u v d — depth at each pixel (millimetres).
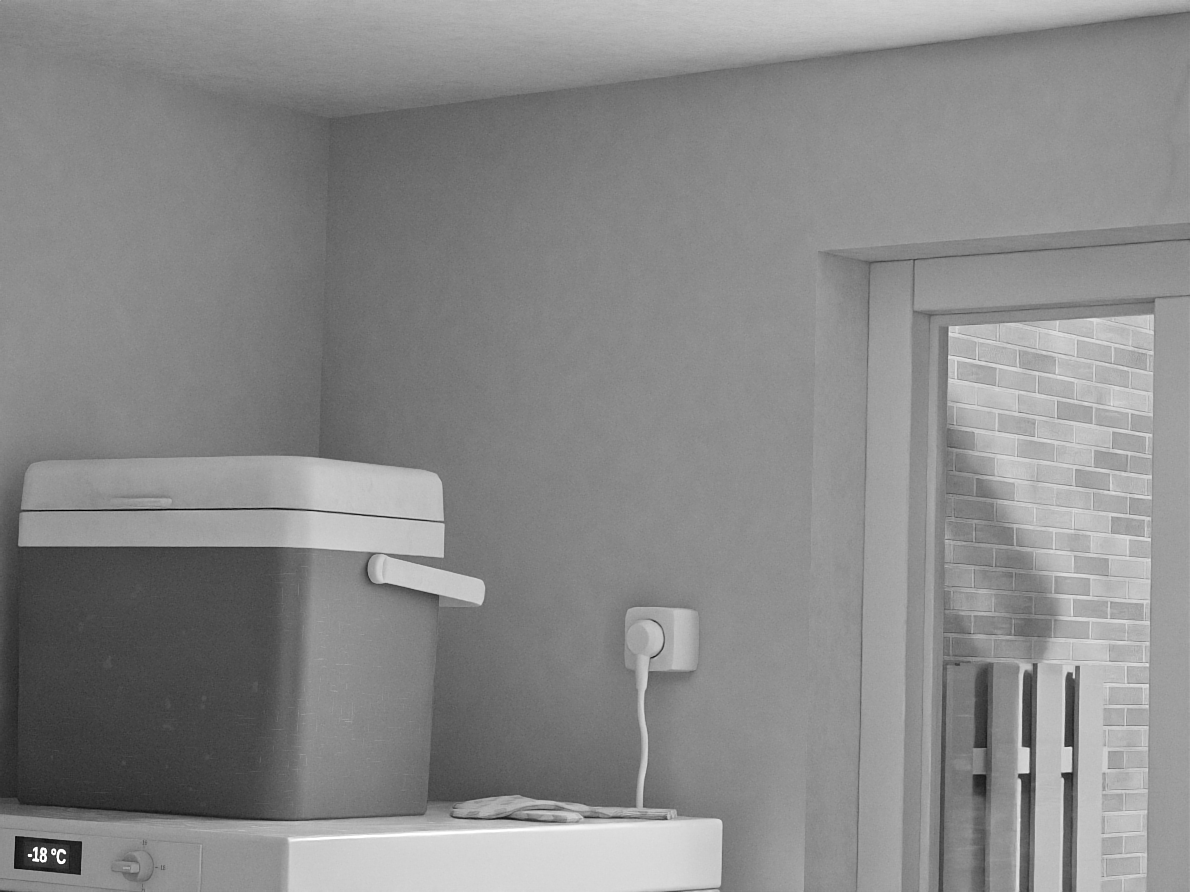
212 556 2824
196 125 3330
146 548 2872
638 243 3206
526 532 3272
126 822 2684
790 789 3034
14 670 3106
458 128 3376
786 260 3085
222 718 2807
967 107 2964
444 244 3377
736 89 3140
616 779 3171
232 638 2805
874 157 3027
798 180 3083
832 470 3075
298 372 3450
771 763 3051
